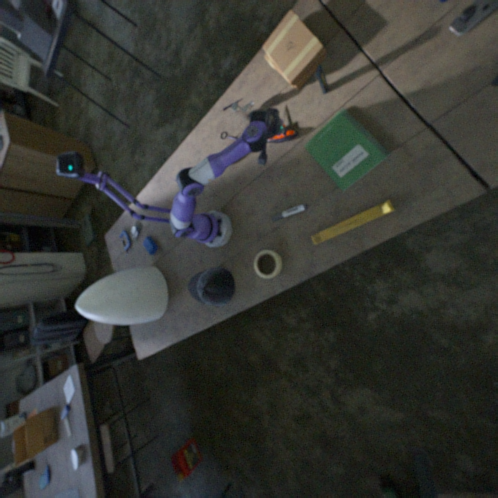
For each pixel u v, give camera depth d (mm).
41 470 1746
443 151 568
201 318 1023
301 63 713
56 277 3195
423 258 1198
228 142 948
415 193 596
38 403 1847
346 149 679
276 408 1662
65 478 1513
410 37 611
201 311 1024
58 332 2196
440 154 571
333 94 714
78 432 1438
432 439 1182
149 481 2495
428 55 590
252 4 1819
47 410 1657
